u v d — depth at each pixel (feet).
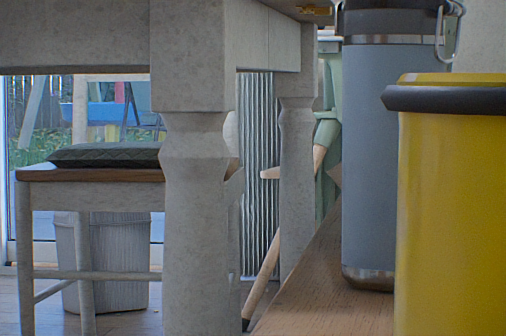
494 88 0.724
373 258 2.839
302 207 6.843
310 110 6.855
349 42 2.845
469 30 10.633
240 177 7.920
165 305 3.647
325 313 2.610
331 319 2.543
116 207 7.019
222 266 3.635
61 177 6.991
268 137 10.699
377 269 2.837
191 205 3.579
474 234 0.756
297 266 3.286
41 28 3.613
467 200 0.760
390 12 2.770
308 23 6.723
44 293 7.437
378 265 2.835
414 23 2.775
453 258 0.774
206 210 3.588
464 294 0.766
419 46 2.783
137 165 7.142
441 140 0.780
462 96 0.740
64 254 9.473
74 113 8.223
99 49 3.595
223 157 3.594
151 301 10.064
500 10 10.577
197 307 3.593
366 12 2.795
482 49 10.633
